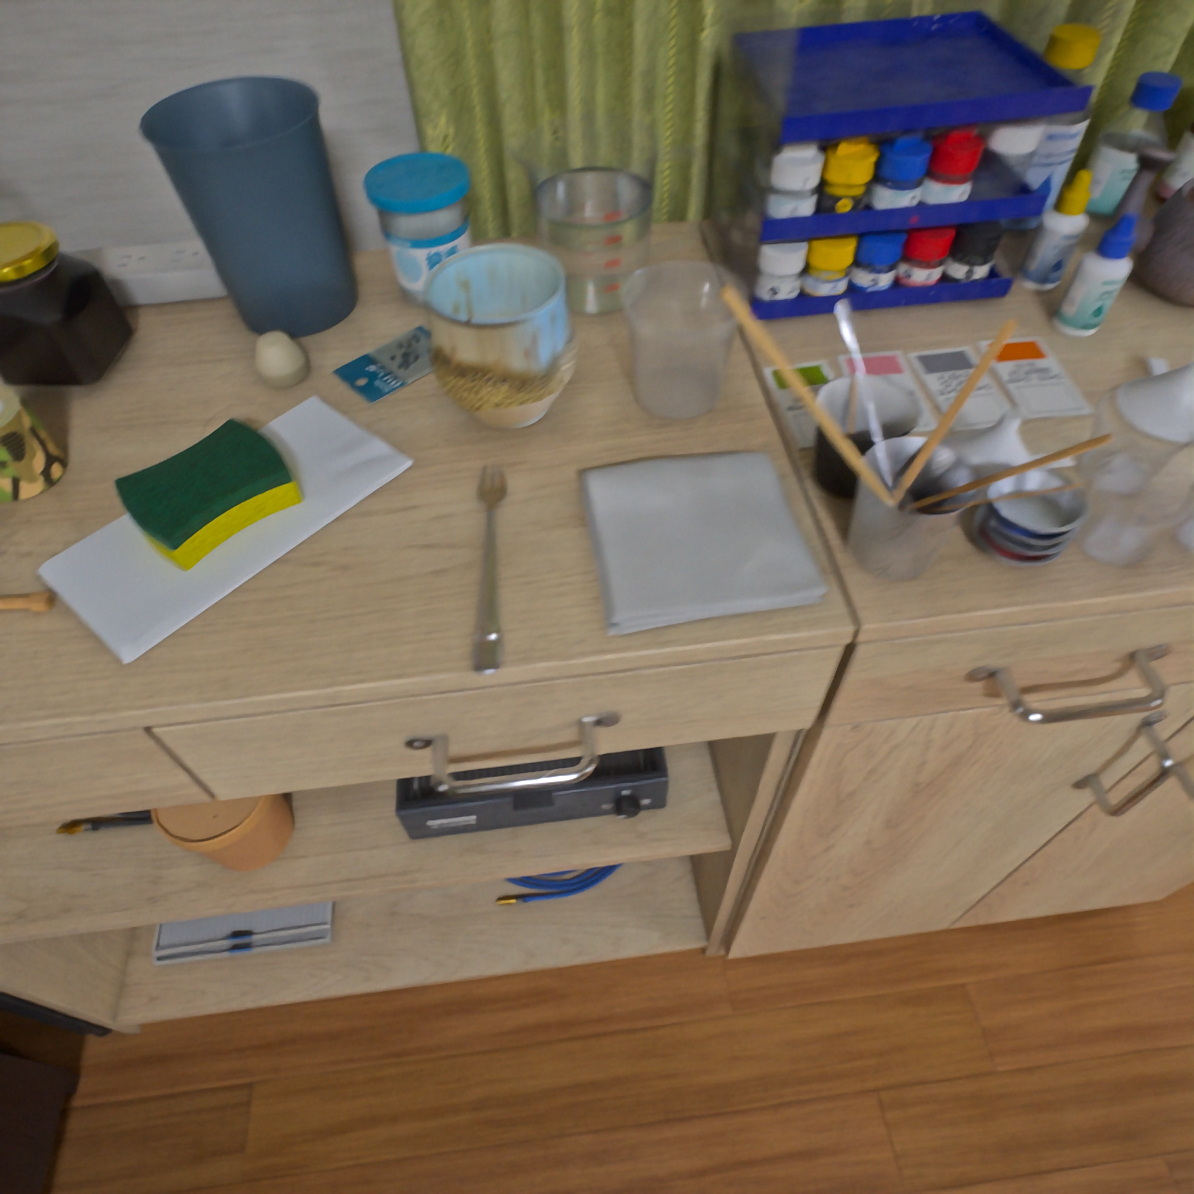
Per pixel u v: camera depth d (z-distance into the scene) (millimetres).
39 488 507
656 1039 1002
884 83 536
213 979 999
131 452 532
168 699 414
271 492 477
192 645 434
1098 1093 952
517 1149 937
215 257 559
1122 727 575
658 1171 920
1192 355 558
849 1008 1016
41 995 851
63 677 424
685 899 1040
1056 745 587
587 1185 914
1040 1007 1010
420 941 1019
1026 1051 981
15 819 486
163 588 456
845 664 466
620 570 449
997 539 436
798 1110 951
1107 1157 915
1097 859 844
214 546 472
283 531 479
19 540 486
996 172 587
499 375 475
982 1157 918
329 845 771
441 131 643
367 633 436
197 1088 985
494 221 739
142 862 767
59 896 749
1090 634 463
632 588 441
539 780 446
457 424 538
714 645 425
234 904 740
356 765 483
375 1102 970
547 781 446
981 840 745
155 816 686
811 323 595
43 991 854
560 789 722
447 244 584
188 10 601
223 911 741
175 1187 925
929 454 429
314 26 618
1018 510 438
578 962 1003
